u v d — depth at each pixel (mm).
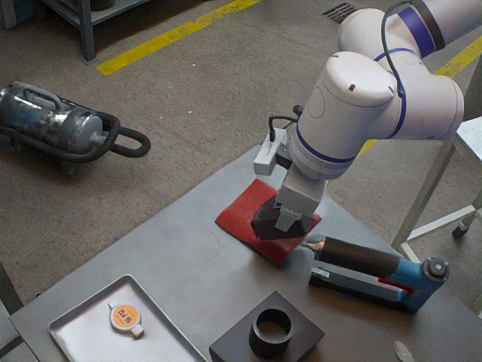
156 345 844
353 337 889
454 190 2320
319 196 810
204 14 2994
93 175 2182
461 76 2876
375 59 809
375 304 934
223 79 2639
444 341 895
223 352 806
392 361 865
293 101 2584
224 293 922
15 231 1969
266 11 3072
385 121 727
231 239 995
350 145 745
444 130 778
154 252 960
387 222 2171
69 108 2049
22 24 2818
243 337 826
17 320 844
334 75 690
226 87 2603
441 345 890
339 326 901
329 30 3010
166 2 3046
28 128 2049
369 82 697
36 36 2752
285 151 848
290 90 2634
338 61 708
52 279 1860
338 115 709
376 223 2163
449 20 807
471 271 2051
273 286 940
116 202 2107
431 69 2881
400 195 2271
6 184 2106
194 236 991
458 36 832
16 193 2083
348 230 1032
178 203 1035
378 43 818
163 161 2265
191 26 2907
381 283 963
